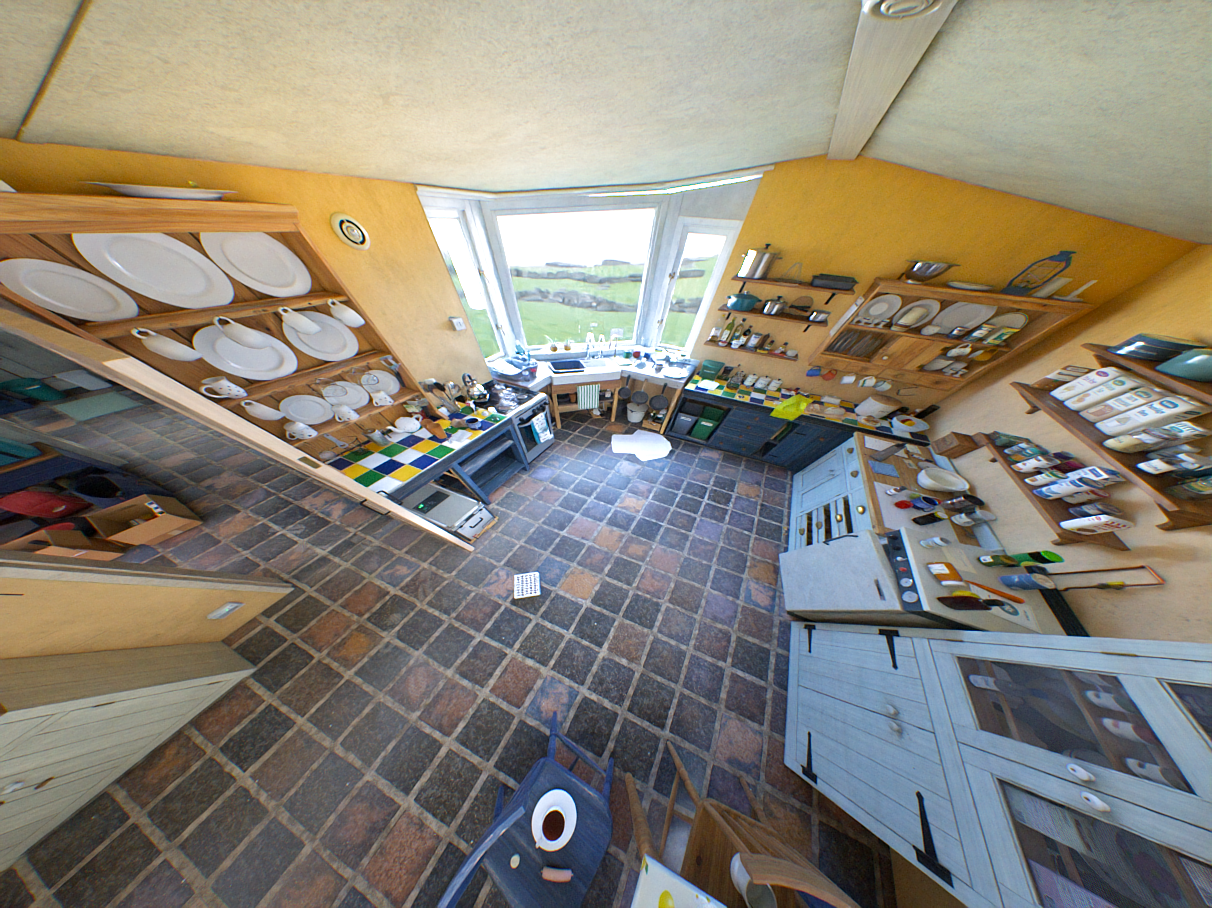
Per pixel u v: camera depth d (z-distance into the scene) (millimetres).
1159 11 397
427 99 650
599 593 1916
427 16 431
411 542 2118
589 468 2838
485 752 1332
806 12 495
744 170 1643
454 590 1876
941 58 609
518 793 905
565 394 2966
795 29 535
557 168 1291
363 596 1815
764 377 2606
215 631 1549
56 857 1065
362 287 1345
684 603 1899
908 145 1146
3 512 2019
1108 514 1087
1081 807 639
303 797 1203
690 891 723
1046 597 1112
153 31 413
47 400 3135
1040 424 1527
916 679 1054
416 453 1679
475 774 1279
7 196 605
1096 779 641
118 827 1122
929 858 794
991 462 1656
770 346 2386
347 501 2363
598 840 933
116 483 2071
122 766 1197
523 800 768
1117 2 401
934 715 954
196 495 2321
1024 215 1424
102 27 393
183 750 1283
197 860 1077
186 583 1337
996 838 718
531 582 1889
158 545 1990
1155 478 966
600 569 2044
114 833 1112
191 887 1037
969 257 1605
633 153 1180
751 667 1648
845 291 1789
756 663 1664
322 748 1312
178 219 794
